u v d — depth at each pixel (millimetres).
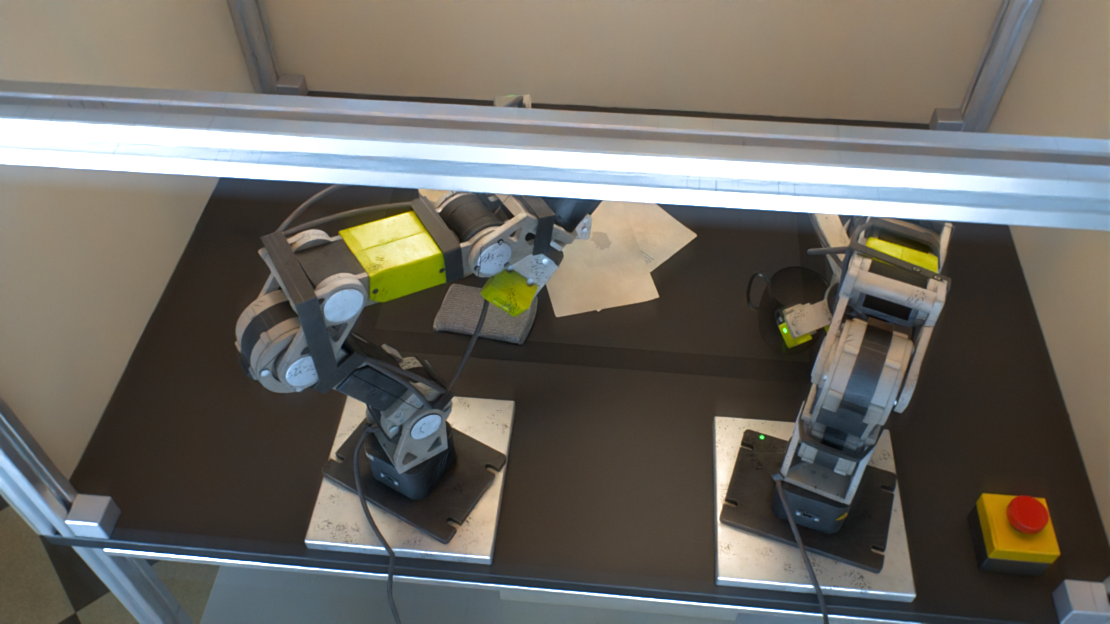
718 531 1042
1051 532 999
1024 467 1113
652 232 1378
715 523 1056
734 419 1140
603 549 1048
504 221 964
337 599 1504
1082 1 1200
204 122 580
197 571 1783
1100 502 1073
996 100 1445
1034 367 1210
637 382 1200
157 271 1289
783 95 1524
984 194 565
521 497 1092
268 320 807
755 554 1023
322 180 598
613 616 1482
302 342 794
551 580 1025
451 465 1089
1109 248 1092
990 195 565
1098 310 1107
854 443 932
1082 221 562
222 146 584
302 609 1494
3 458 932
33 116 585
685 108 1563
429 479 1048
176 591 1757
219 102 593
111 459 1131
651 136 576
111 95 599
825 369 781
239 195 1439
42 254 1031
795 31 1434
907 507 1079
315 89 1610
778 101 1534
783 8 1406
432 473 1049
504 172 584
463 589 1514
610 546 1051
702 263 1336
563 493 1095
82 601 1746
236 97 596
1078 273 1161
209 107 594
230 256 1354
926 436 1142
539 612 1487
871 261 824
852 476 984
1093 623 976
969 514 1062
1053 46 1274
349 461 1095
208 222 1401
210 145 585
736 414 1166
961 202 562
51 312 1055
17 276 991
